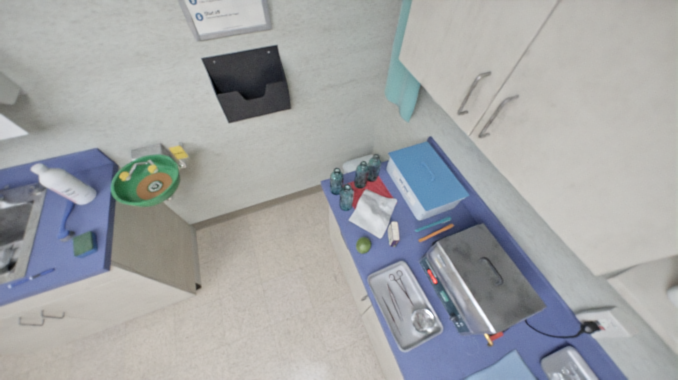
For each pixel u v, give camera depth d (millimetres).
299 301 1780
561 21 393
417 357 861
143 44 945
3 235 1235
